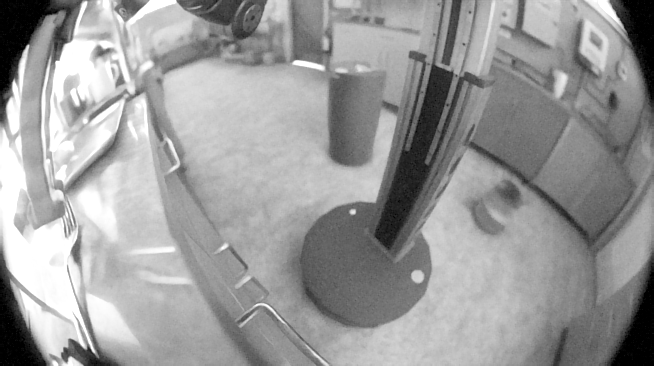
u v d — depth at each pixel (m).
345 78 1.013
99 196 0.117
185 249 0.108
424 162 0.439
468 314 0.745
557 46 0.690
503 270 0.876
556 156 0.986
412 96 0.385
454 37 0.247
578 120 0.674
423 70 0.331
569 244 0.880
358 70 1.093
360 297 0.632
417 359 0.634
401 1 1.664
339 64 1.131
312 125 1.852
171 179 0.360
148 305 0.069
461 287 0.851
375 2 1.870
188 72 4.077
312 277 0.681
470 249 0.999
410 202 0.534
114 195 0.120
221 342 0.066
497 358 0.535
